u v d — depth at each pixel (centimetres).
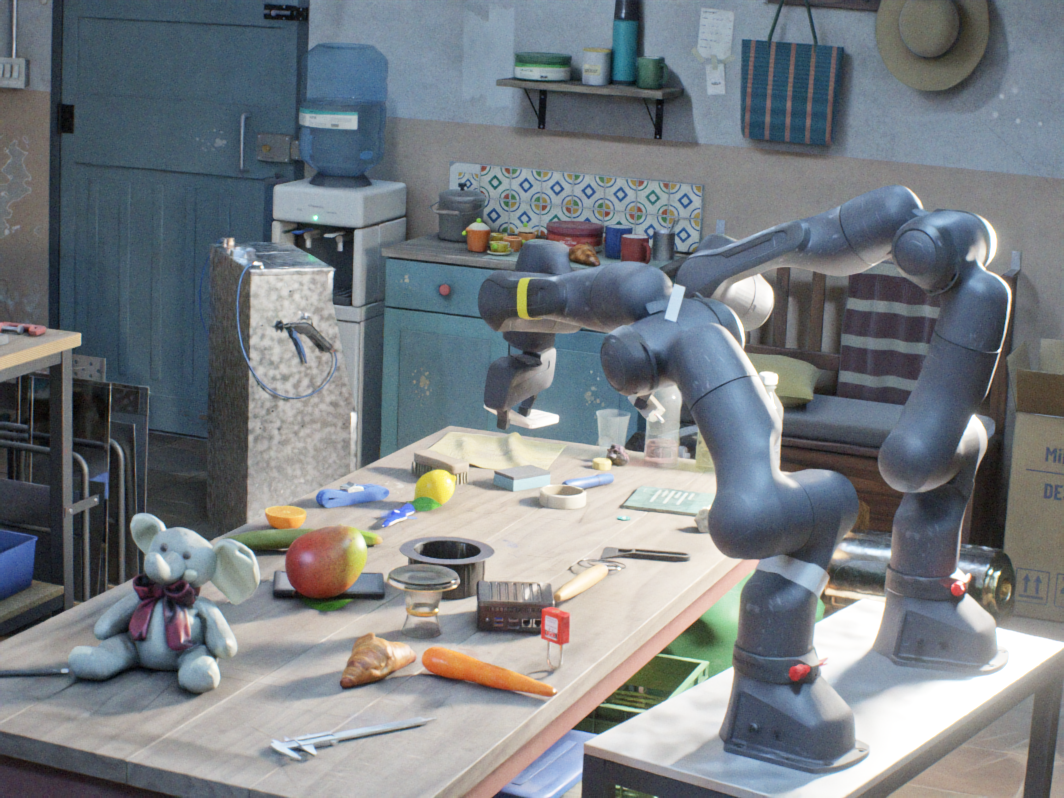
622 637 343.7
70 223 768.5
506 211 704.3
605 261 663.9
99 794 294.9
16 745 293.0
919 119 650.3
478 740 299.5
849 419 629.4
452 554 368.7
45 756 291.4
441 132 708.8
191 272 754.0
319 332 615.0
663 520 408.8
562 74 675.5
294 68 724.9
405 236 708.2
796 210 669.6
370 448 703.1
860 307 654.0
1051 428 595.5
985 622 358.4
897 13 641.0
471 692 317.4
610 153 688.7
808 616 317.1
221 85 737.6
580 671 327.9
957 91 644.4
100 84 755.3
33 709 301.7
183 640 315.5
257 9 726.2
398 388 678.1
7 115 770.2
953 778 493.0
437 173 711.9
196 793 283.0
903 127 652.5
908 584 357.8
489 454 450.2
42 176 769.0
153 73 746.6
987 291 345.0
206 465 730.1
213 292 644.9
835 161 662.3
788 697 315.4
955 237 344.6
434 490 407.0
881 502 623.4
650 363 326.6
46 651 324.9
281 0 722.3
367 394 696.5
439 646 336.1
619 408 652.1
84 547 540.1
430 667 321.9
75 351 778.5
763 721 317.0
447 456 430.6
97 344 774.5
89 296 771.5
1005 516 661.9
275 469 620.9
